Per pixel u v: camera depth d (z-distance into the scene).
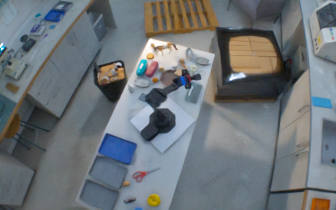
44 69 1.942
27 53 1.949
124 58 2.997
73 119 2.497
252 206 1.936
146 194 1.277
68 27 2.127
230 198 2.001
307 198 1.196
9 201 1.578
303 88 1.920
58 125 2.448
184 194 2.043
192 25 3.337
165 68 1.810
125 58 2.997
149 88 1.708
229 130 2.419
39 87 1.923
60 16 2.191
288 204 1.441
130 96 1.671
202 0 3.527
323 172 1.286
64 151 2.270
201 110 2.563
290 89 2.284
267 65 2.318
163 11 3.531
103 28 3.158
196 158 2.254
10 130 1.755
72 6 2.332
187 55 1.847
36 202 1.901
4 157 1.739
